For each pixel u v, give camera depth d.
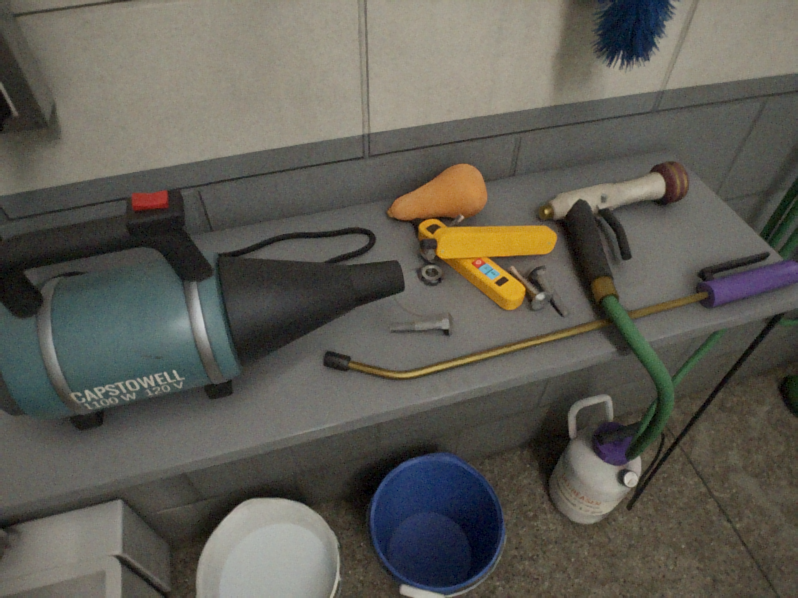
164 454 0.475
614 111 0.712
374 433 1.190
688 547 1.324
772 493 1.413
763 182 0.927
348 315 0.581
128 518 1.091
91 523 1.040
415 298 0.598
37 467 0.465
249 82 0.546
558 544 1.331
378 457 1.288
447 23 0.560
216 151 0.591
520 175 0.747
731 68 0.715
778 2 0.656
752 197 0.951
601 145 0.751
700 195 0.724
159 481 1.077
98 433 0.487
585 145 0.742
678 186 0.672
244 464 1.125
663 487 1.426
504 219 0.686
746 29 0.674
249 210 0.660
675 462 1.473
